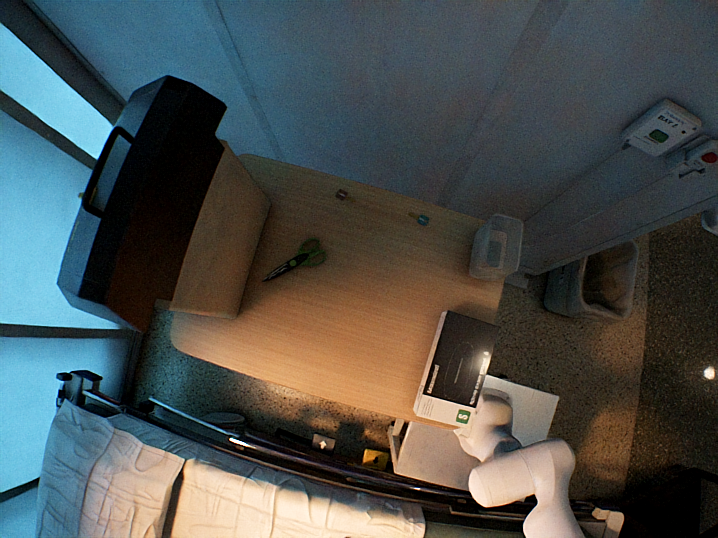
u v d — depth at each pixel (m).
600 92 0.536
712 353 1.934
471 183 1.014
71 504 0.628
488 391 1.092
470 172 0.952
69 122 0.713
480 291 0.875
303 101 0.782
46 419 0.841
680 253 1.966
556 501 0.647
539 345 1.729
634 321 1.845
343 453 1.513
